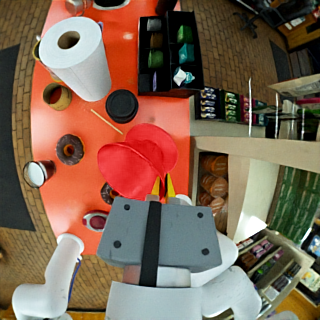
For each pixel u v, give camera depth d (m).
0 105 0.824
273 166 0.318
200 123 0.754
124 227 0.098
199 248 0.088
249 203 0.310
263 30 1.485
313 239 1.469
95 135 0.400
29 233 1.119
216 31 1.280
